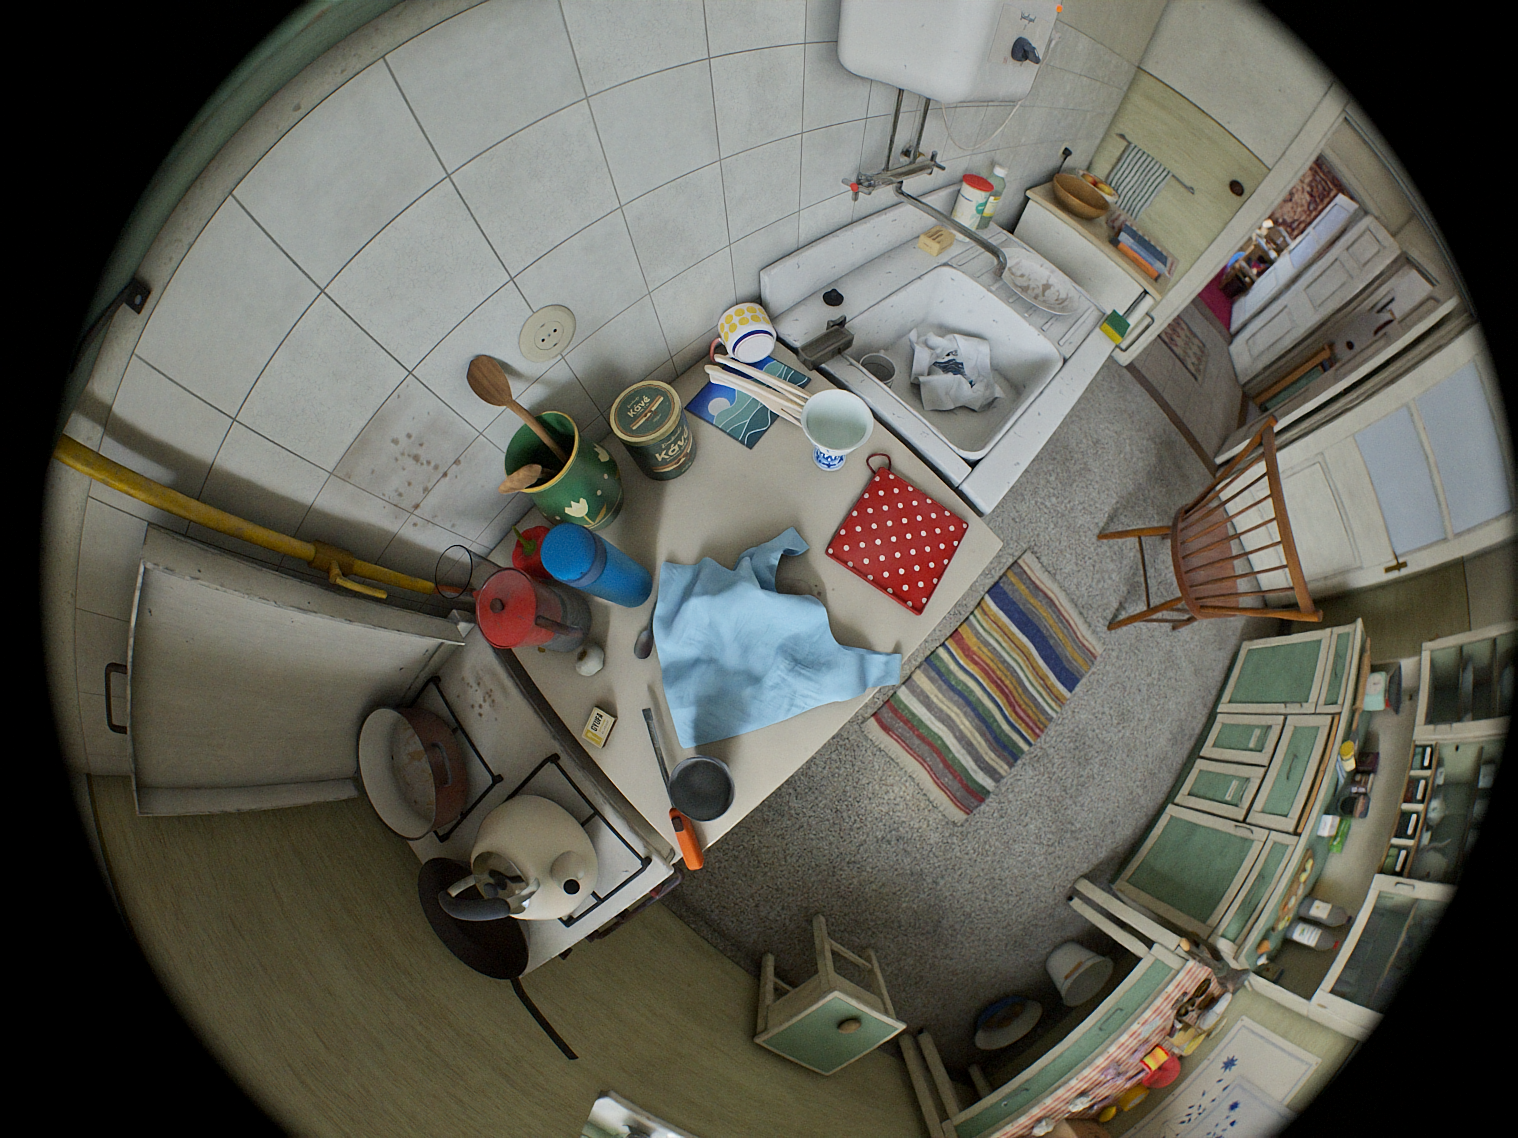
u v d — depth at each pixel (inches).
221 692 7.12
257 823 9.29
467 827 21.35
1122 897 42.59
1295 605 52.58
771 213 19.81
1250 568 58.72
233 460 6.02
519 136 7.56
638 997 27.46
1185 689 54.12
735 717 22.35
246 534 7.19
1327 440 28.73
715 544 24.65
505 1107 7.81
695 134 12.19
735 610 21.40
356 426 11.10
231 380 4.50
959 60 7.59
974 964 45.74
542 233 12.02
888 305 29.25
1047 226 35.84
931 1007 43.98
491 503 21.92
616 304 18.37
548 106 7.16
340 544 13.54
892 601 23.99
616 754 22.24
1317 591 40.49
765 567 22.79
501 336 14.61
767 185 17.60
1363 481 22.63
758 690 22.77
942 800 51.86
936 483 25.44
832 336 26.51
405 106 3.46
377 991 9.01
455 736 22.67
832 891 49.55
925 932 47.64
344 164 3.45
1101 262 33.90
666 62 7.91
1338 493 29.70
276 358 5.95
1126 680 54.89
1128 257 31.50
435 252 9.04
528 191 9.90
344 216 4.93
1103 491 61.40
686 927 44.33
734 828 51.59
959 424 34.12
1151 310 52.22
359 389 10.21
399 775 20.38
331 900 11.39
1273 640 43.46
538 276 13.65
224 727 7.43
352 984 7.78
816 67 11.07
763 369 26.97
